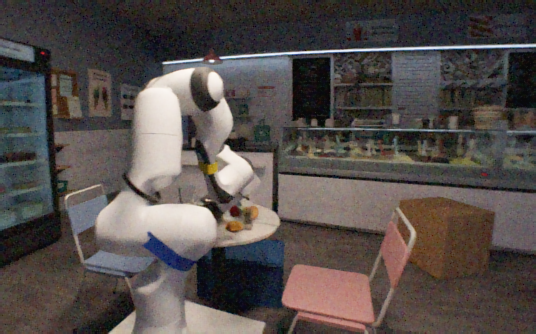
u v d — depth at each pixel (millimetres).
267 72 5460
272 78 5445
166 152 530
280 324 1566
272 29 5068
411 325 1480
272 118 5534
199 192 3608
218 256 1363
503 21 3916
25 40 2935
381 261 2266
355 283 1204
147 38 5467
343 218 2945
